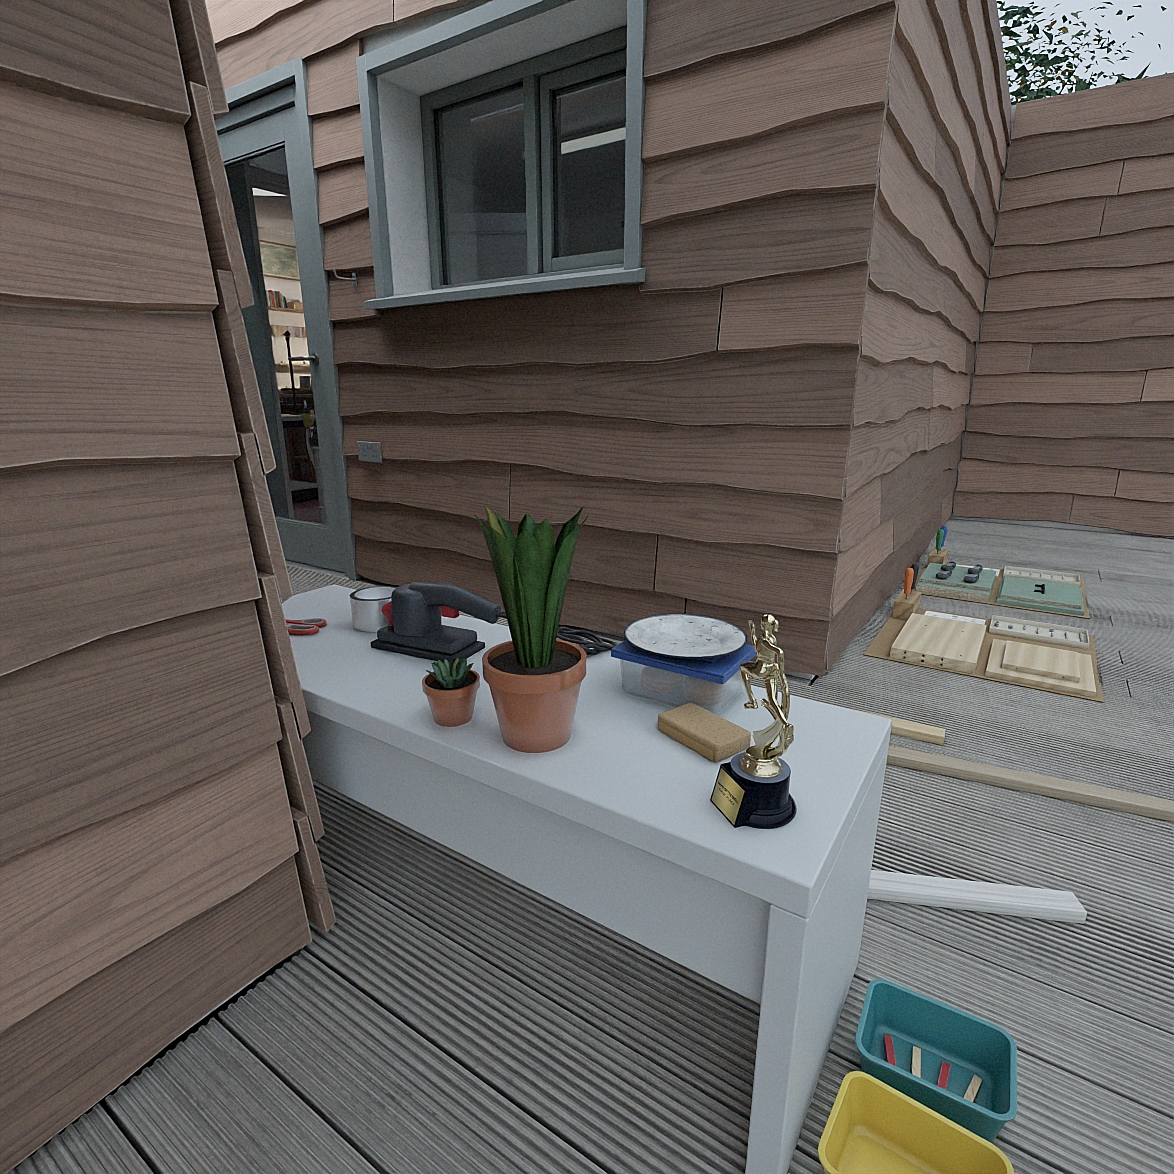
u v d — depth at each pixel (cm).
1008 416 434.8
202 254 77.8
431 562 291.2
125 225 71.3
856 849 83.9
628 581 234.8
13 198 63.6
